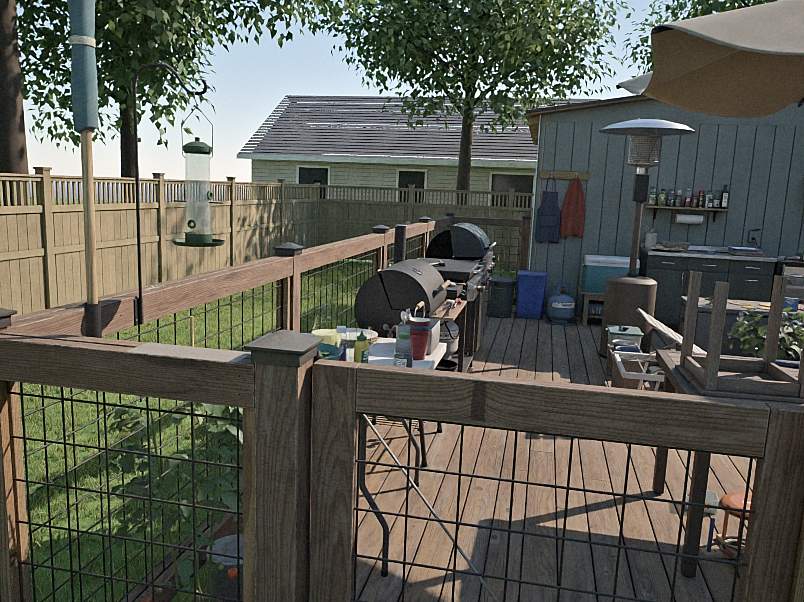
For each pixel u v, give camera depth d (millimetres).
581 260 8065
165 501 1400
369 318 3518
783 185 7462
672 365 3040
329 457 1305
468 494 3292
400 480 3420
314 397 1292
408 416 1256
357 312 3527
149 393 1313
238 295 10866
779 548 1148
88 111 1359
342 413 1284
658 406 1154
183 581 1505
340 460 1301
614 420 1174
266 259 2954
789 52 1999
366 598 2431
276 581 1318
